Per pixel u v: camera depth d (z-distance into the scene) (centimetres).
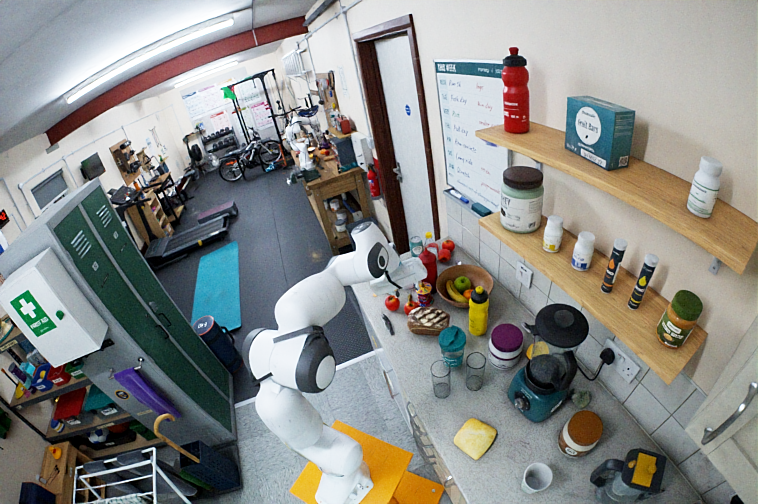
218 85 721.0
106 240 125.3
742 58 22.9
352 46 199.1
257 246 394.3
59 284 86.7
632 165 54.3
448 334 101.2
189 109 721.9
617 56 50.0
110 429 167.5
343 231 335.4
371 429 184.2
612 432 75.9
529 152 67.5
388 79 194.6
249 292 320.0
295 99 647.3
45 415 146.9
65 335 91.2
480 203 131.4
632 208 63.5
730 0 18.6
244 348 62.3
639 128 53.4
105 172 368.6
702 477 46.4
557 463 74.6
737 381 22.9
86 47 97.6
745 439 20.3
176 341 167.1
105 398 146.5
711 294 46.4
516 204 86.4
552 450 78.3
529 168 88.1
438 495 143.0
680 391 57.4
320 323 65.5
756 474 16.1
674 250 54.6
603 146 52.6
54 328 87.5
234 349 236.7
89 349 99.0
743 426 21.1
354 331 253.6
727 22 21.9
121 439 168.4
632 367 73.9
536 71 75.0
